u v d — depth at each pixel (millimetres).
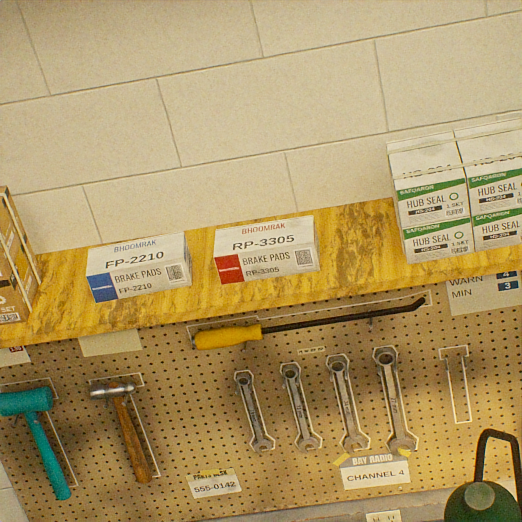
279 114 2374
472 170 2204
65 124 2391
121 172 2458
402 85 2333
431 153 2271
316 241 2357
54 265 2535
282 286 2332
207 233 2514
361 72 2317
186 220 2528
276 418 2842
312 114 2373
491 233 2270
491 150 2239
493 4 2233
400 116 2374
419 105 2359
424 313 2647
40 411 2759
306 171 2452
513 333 2679
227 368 2748
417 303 2592
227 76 2324
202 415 2838
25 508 3034
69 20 2258
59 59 2306
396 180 2227
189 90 2343
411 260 2300
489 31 2265
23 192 2489
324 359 2730
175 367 2748
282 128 2392
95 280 2373
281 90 2342
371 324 2601
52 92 2349
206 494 2999
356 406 2816
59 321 2387
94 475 2962
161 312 2345
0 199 2352
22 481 2976
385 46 2284
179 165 2446
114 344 2707
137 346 2710
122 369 2753
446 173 2213
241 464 2935
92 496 3007
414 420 2841
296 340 2697
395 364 2706
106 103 2362
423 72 2317
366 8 2239
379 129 2392
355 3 2233
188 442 2891
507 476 2951
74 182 2473
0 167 2453
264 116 2376
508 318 2653
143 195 2491
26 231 2548
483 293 2611
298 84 2334
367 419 2841
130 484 2980
